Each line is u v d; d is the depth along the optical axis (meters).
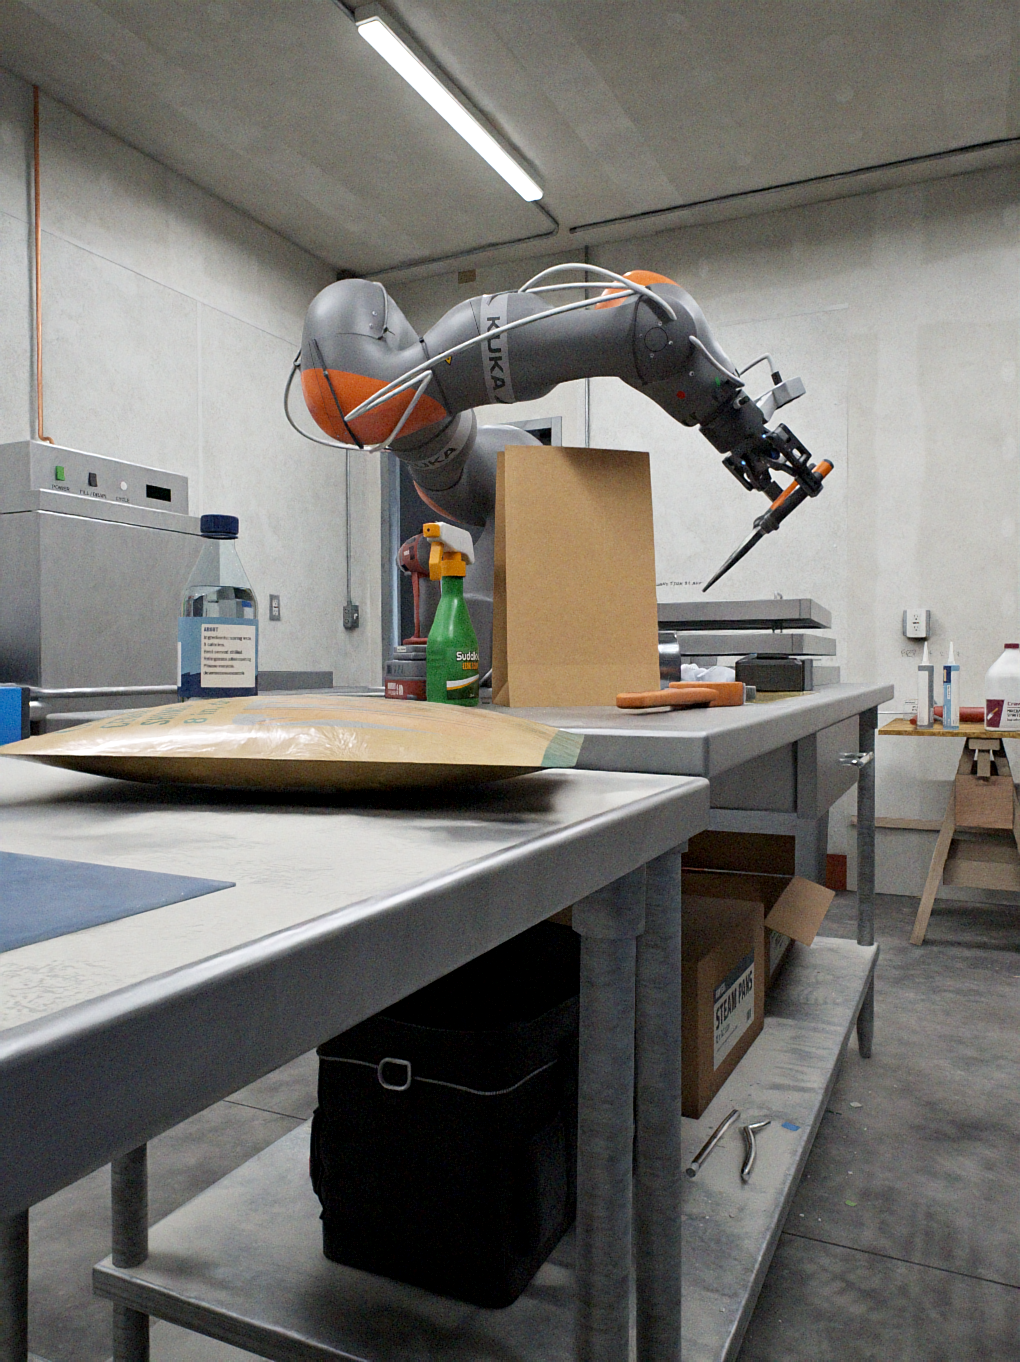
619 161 3.847
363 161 3.839
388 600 5.132
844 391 4.168
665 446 4.501
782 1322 1.460
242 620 0.822
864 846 2.417
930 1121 2.094
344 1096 1.133
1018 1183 1.845
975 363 3.958
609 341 1.200
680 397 1.262
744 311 4.341
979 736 3.198
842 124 3.589
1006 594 3.927
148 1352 1.167
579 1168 0.729
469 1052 1.059
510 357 1.248
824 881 4.107
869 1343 1.415
